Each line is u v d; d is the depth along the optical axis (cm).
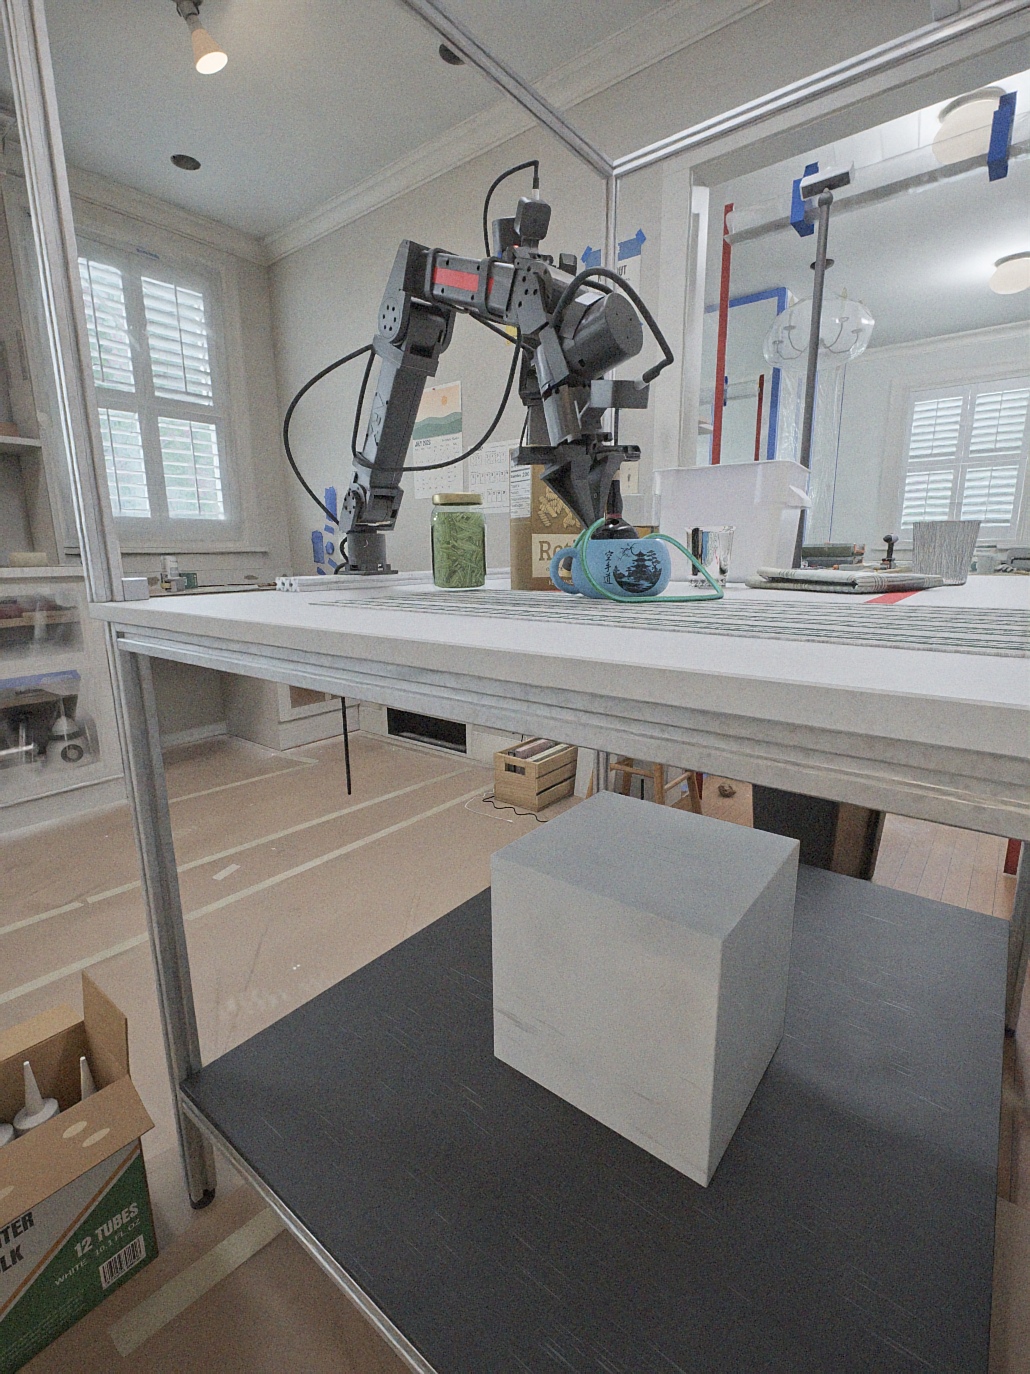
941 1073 88.7
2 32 192.9
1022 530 476.1
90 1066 92.4
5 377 255.5
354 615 57.3
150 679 79.4
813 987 106.3
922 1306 61.6
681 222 198.1
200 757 302.5
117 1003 137.4
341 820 230.2
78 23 189.9
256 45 198.9
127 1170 82.9
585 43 199.5
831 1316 60.8
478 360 257.8
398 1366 75.8
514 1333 59.8
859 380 525.0
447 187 253.2
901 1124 80.9
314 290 313.0
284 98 222.2
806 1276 64.2
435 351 87.3
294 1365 76.0
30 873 194.1
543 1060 86.3
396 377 87.2
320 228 300.6
